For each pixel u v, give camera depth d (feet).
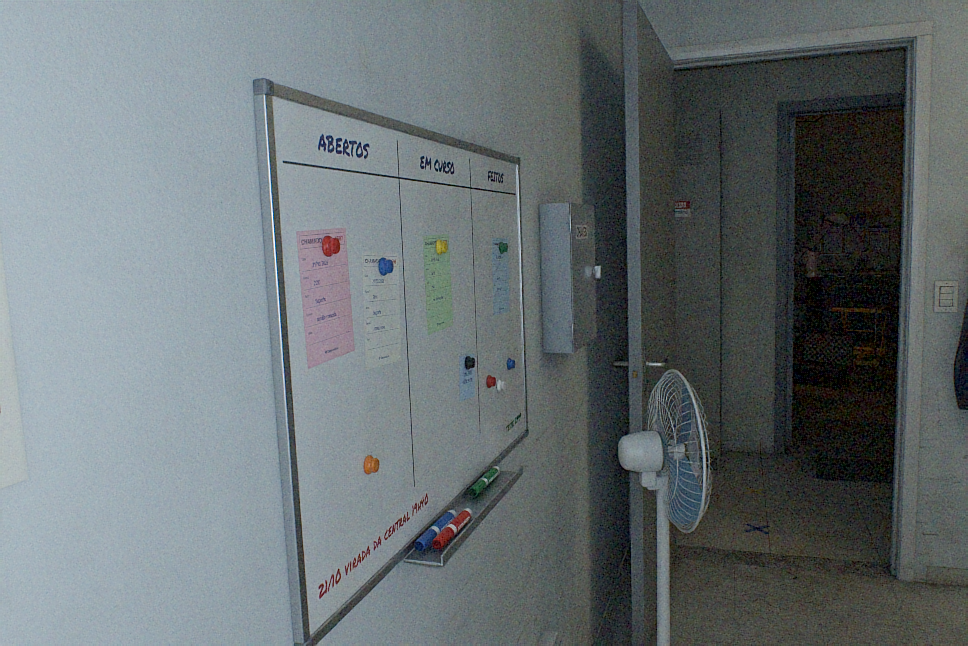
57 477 1.693
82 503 1.759
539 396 5.857
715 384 14.201
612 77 9.210
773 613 9.031
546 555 6.099
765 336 15.172
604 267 8.692
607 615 8.876
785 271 14.845
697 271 14.042
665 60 9.020
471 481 4.254
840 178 29.855
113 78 1.841
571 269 5.780
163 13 2.000
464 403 4.139
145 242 1.947
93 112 1.784
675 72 15.072
